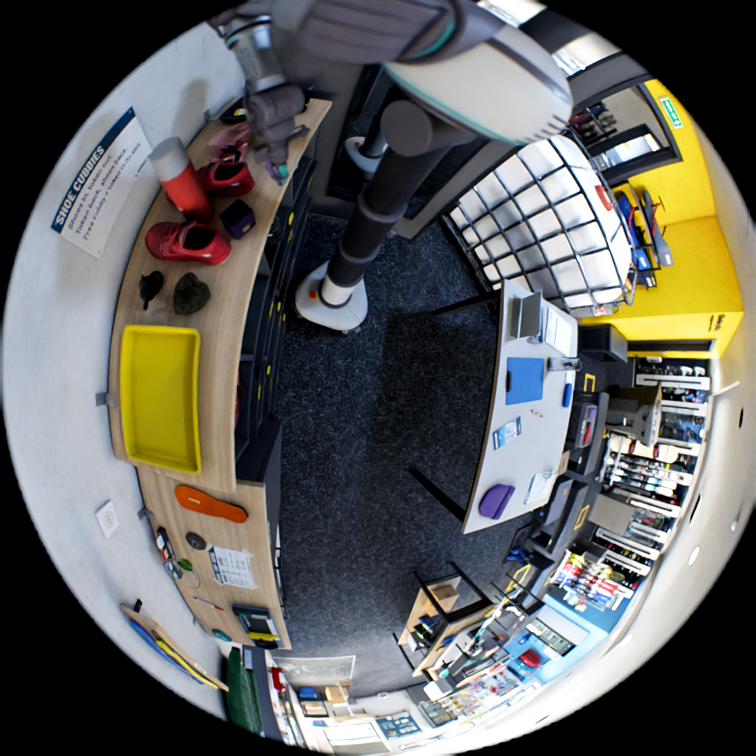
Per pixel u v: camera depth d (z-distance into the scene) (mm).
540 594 3103
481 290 1890
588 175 840
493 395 1025
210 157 308
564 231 939
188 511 449
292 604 1341
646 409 2037
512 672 1940
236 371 439
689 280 925
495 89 93
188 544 433
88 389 222
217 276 405
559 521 2047
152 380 350
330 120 602
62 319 119
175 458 368
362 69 346
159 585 281
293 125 202
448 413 1796
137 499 363
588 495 3125
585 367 2640
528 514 2320
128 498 318
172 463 353
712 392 1582
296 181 721
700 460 1802
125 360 304
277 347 1278
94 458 214
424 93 127
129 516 295
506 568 2309
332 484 1495
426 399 1724
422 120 189
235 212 355
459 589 2012
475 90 101
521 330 1036
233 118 327
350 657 1518
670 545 1527
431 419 1744
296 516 1402
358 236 550
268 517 662
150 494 399
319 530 1458
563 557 3149
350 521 1541
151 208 306
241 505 516
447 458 1811
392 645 1737
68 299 128
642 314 1607
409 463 1693
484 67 74
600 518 3056
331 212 1328
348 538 1536
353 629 1546
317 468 1459
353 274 790
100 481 215
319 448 1464
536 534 2476
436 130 203
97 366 256
